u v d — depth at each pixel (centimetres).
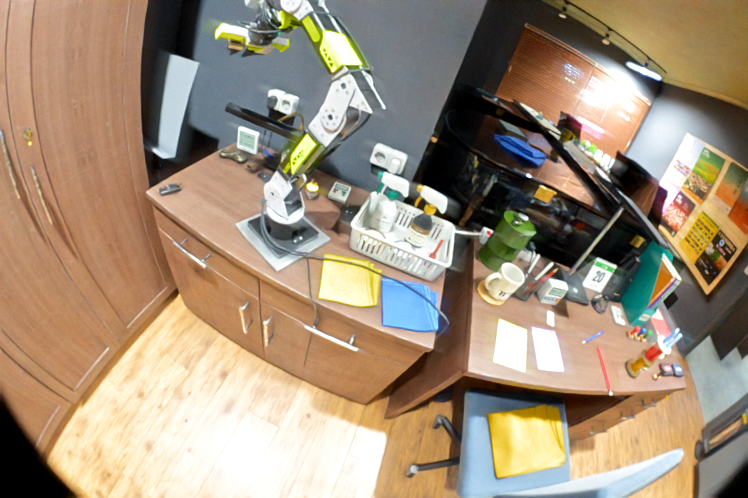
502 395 71.8
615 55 346.8
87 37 29.9
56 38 20.8
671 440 62.6
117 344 57.9
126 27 40.1
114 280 59.2
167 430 48.1
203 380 75.6
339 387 83.8
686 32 152.0
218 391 75.0
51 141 28.9
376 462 71.3
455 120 128.2
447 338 79.4
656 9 162.8
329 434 77.7
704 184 207.0
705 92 220.6
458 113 144.7
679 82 281.5
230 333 88.1
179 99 72.8
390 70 83.3
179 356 78.4
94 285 48.8
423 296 67.4
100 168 48.2
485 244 91.5
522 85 412.6
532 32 370.8
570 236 104.5
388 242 69.7
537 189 99.9
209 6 84.6
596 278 93.1
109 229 55.6
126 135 55.0
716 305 132.6
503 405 68.3
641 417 92.0
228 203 72.0
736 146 157.5
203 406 66.0
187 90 71.9
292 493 49.0
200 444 51.2
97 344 47.0
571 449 80.1
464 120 135.2
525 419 61.0
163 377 66.3
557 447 50.4
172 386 65.5
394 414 85.3
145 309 76.7
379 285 67.6
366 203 80.7
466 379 118.0
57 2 16.1
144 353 69.3
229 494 37.7
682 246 219.5
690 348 140.2
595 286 93.7
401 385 95.8
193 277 74.9
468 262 97.6
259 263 60.1
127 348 65.5
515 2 314.1
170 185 65.3
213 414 65.3
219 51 92.6
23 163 20.3
